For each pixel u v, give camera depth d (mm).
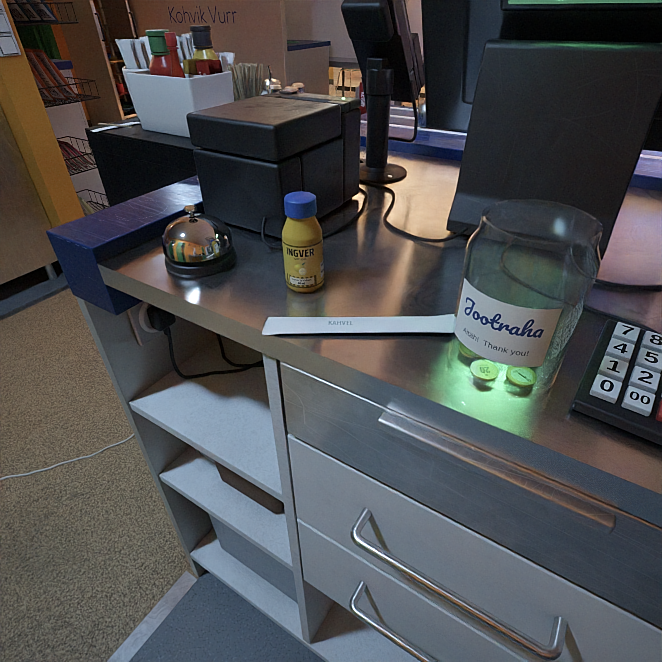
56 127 2539
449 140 885
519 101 494
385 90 692
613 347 350
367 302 451
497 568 411
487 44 489
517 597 417
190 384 765
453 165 818
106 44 5019
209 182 580
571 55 457
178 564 1127
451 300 452
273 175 515
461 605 407
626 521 299
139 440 794
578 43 453
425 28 563
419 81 723
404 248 548
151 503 1265
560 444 305
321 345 396
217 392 749
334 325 410
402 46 643
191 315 469
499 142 519
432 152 860
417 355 383
